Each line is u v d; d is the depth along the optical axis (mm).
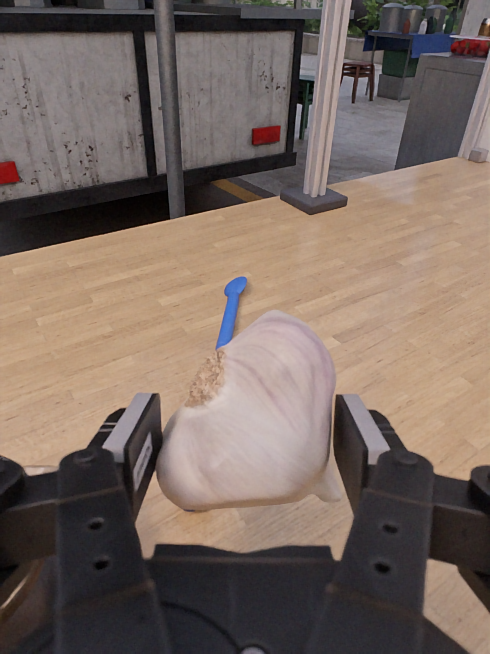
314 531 210
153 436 135
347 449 125
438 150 1587
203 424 128
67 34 1543
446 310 364
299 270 411
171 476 124
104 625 53
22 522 94
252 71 2000
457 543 94
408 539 70
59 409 267
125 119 1795
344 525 212
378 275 408
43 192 1759
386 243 462
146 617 54
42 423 258
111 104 1737
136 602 56
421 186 609
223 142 2097
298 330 132
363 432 116
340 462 135
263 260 425
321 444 130
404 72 5451
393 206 547
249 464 118
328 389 133
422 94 1571
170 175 1149
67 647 50
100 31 1594
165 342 321
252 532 208
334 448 144
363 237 473
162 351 313
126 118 1795
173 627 62
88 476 95
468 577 96
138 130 1846
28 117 1602
